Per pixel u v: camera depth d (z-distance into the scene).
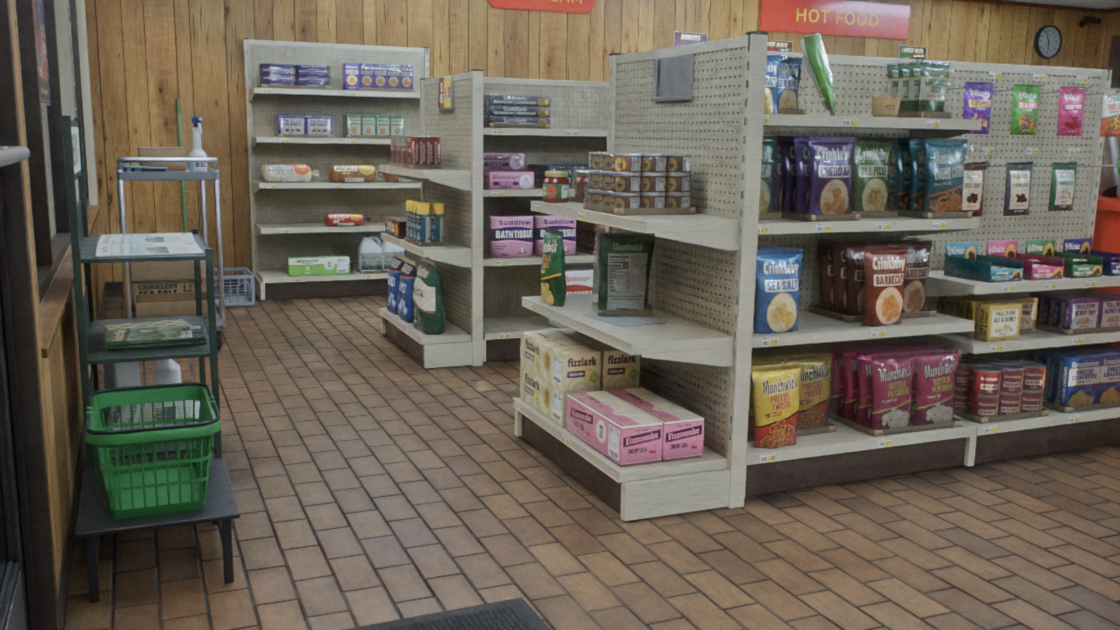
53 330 2.374
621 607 2.379
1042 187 3.879
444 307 5.268
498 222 4.866
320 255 6.788
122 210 4.758
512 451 3.539
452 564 2.602
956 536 2.839
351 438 3.660
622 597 2.430
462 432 3.755
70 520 2.618
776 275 3.083
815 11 8.326
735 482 3.018
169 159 4.743
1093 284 3.592
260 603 2.370
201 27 6.591
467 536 2.785
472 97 4.607
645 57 3.376
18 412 2.003
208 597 2.397
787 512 3.001
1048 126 3.837
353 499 3.052
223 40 6.655
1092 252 3.867
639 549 2.715
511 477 3.270
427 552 2.674
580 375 3.287
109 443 2.308
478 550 2.692
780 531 2.855
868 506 3.061
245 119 6.793
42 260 3.157
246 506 2.981
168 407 3.172
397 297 5.215
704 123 3.058
